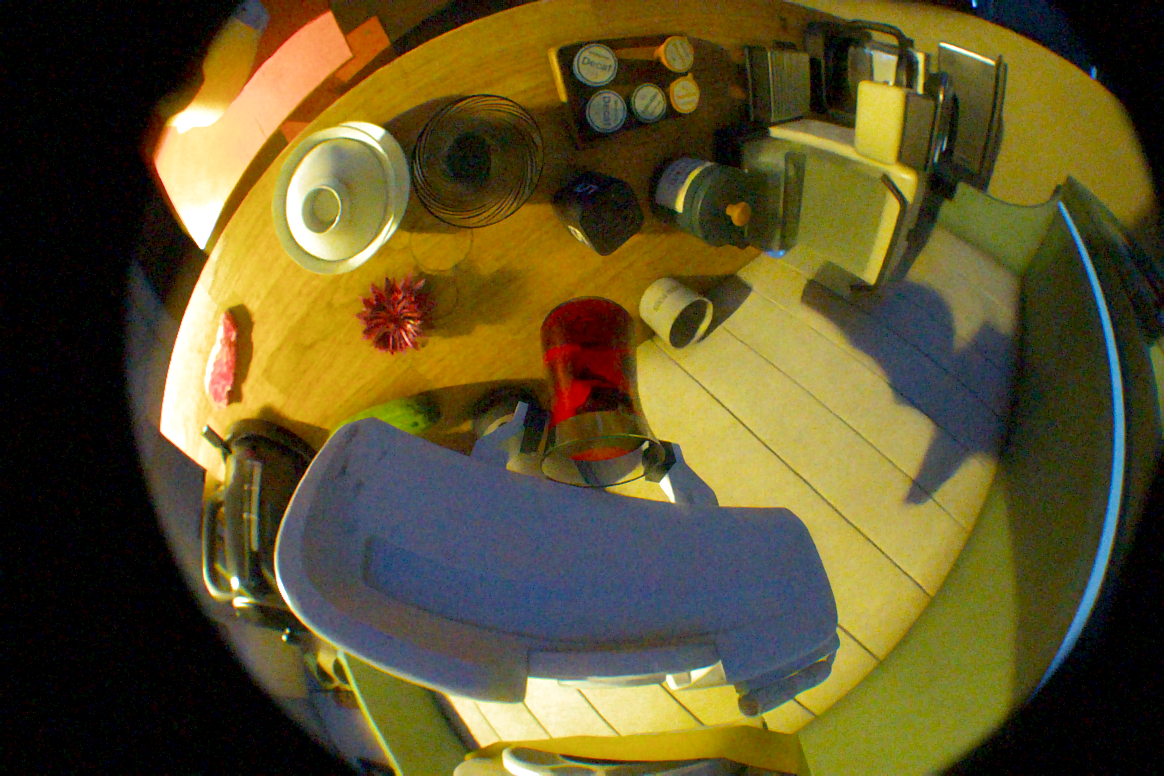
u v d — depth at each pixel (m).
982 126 0.162
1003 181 0.395
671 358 0.462
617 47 0.203
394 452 0.066
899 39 0.188
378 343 0.204
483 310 0.291
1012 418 0.214
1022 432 0.172
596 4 0.164
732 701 0.147
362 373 0.223
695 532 0.094
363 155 0.106
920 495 0.235
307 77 0.089
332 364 0.193
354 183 0.108
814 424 0.340
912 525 0.218
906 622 0.143
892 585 0.183
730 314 0.483
